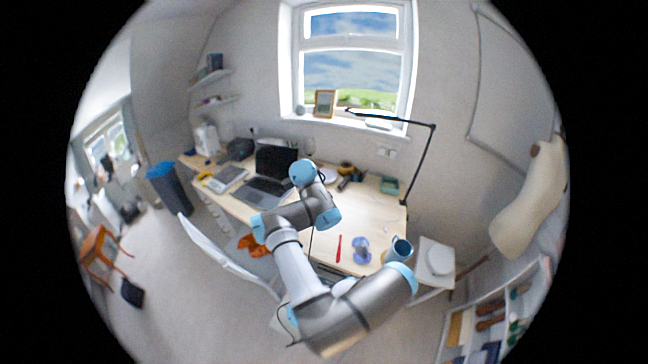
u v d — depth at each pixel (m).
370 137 0.832
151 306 0.404
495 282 0.371
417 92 0.548
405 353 0.441
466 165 0.591
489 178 0.512
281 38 0.642
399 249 0.474
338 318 0.120
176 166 1.793
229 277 0.978
